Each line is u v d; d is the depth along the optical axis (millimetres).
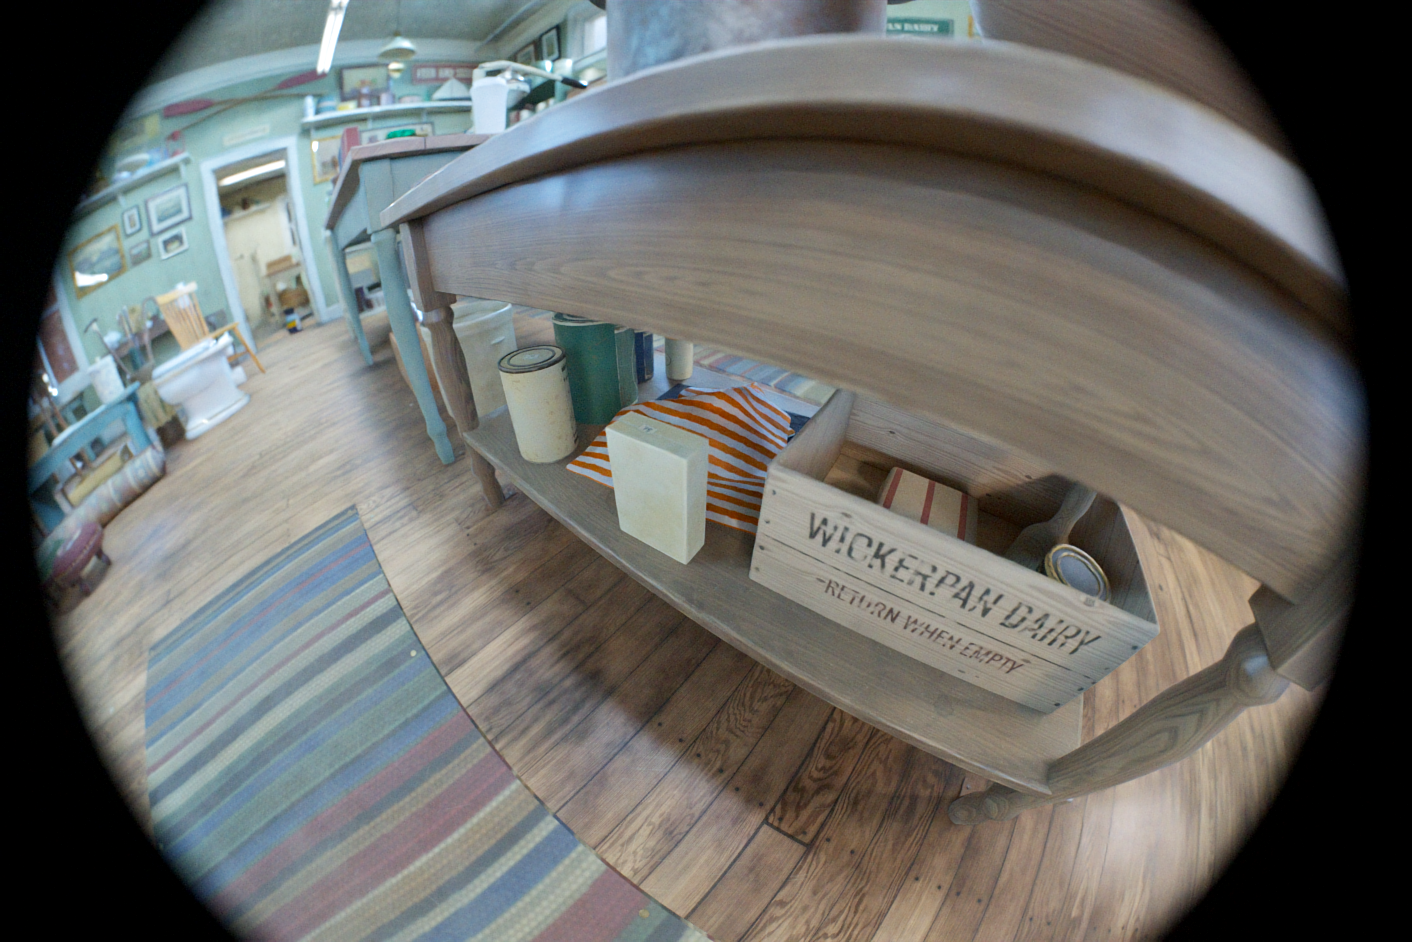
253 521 633
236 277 3259
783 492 323
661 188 191
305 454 901
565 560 665
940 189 114
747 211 170
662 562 428
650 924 219
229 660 334
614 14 132
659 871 277
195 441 955
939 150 105
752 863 286
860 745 402
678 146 171
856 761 384
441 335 536
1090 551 295
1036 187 89
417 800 291
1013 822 261
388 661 447
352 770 292
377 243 544
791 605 382
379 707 382
